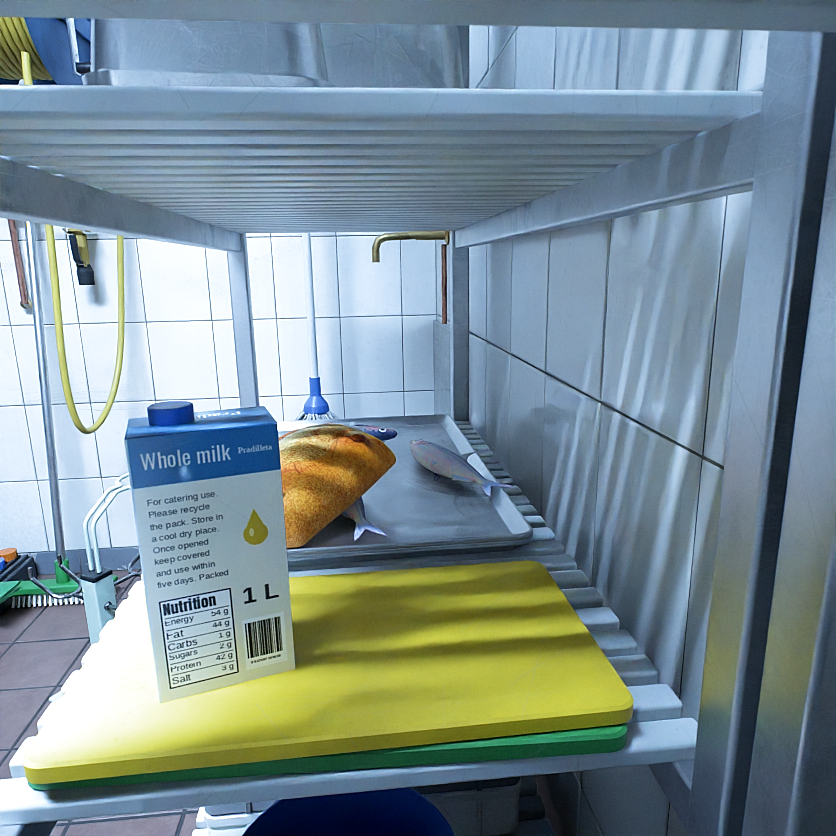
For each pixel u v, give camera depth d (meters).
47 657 1.623
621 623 0.635
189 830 1.111
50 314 1.879
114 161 0.411
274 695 0.432
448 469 0.901
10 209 0.398
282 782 0.397
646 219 0.546
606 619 0.572
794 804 0.295
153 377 1.953
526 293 0.939
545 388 0.861
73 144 0.368
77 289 1.870
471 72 1.284
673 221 0.500
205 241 0.919
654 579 0.558
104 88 0.297
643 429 0.568
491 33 1.096
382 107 0.310
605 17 0.188
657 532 0.549
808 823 0.296
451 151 0.398
